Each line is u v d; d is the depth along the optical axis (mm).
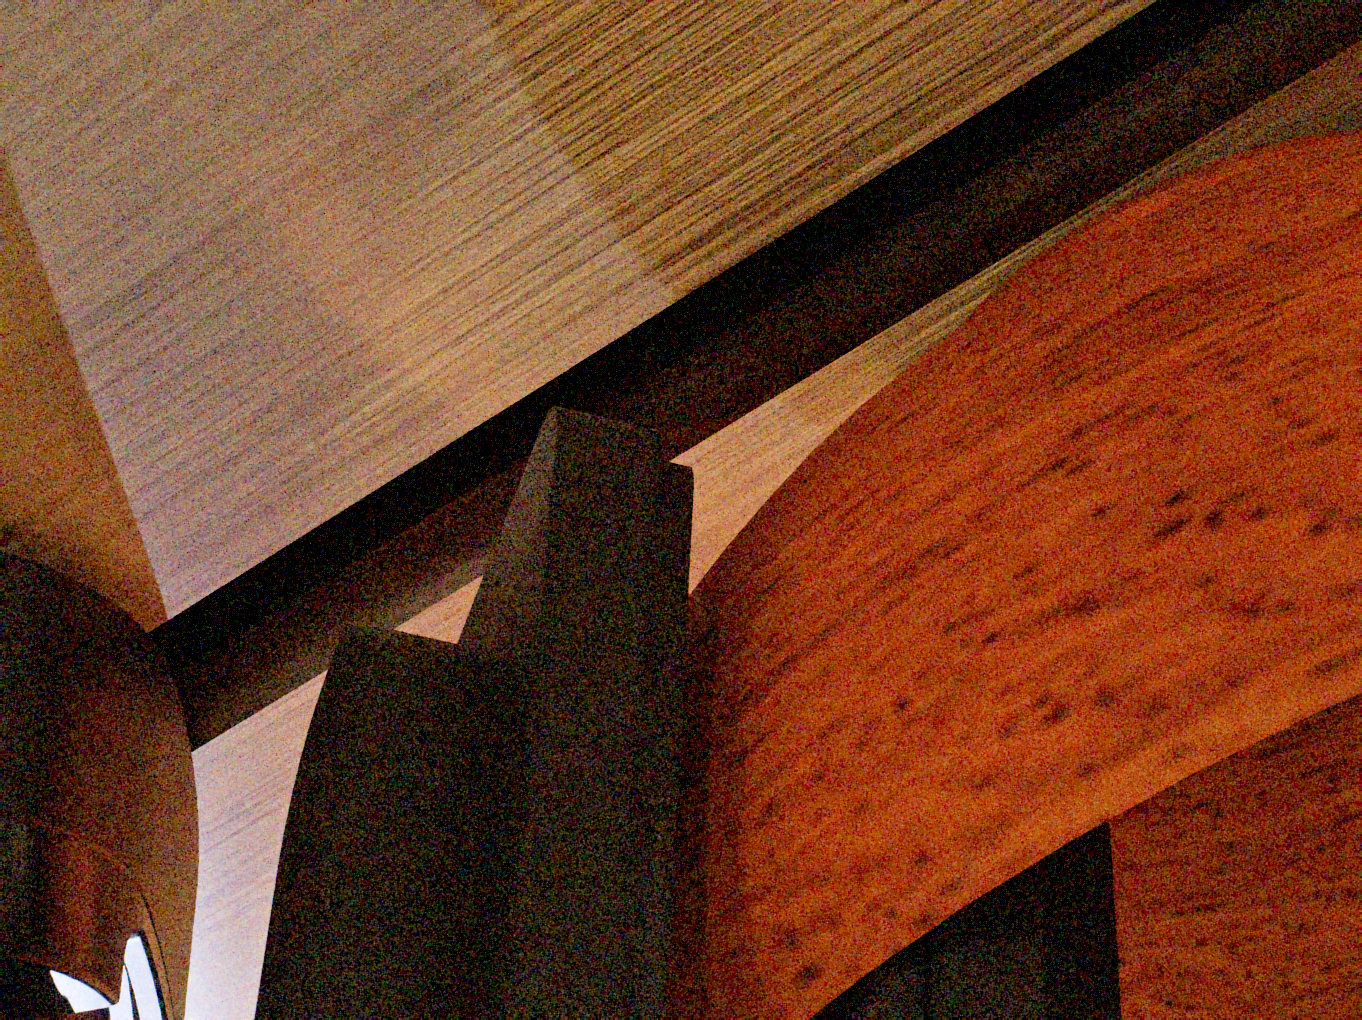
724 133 181
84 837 186
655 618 152
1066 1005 152
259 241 178
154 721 198
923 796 141
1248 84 190
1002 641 142
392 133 174
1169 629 137
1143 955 230
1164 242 160
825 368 200
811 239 200
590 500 154
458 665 156
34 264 175
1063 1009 152
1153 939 230
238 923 233
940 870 139
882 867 141
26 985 180
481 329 189
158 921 196
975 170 195
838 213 199
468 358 191
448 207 180
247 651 212
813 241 199
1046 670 140
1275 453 140
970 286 197
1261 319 147
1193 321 150
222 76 168
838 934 142
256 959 238
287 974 148
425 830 148
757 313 200
